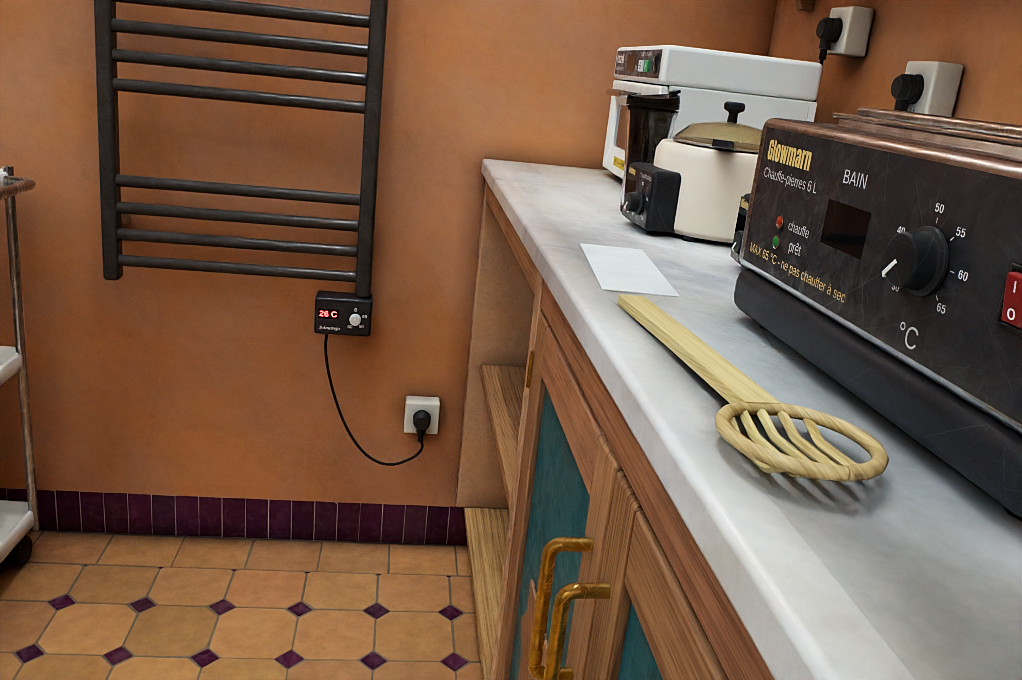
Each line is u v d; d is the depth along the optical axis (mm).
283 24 1581
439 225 1731
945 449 434
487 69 1647
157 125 1611
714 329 676
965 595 339
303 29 1587
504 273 1735
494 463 1865
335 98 1632
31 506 1689
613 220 1132
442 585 1809
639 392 526
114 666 1474
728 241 1027
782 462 402
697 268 893
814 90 1279
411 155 1682
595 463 656
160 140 1620
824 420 470
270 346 1769
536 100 1676
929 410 448
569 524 770
